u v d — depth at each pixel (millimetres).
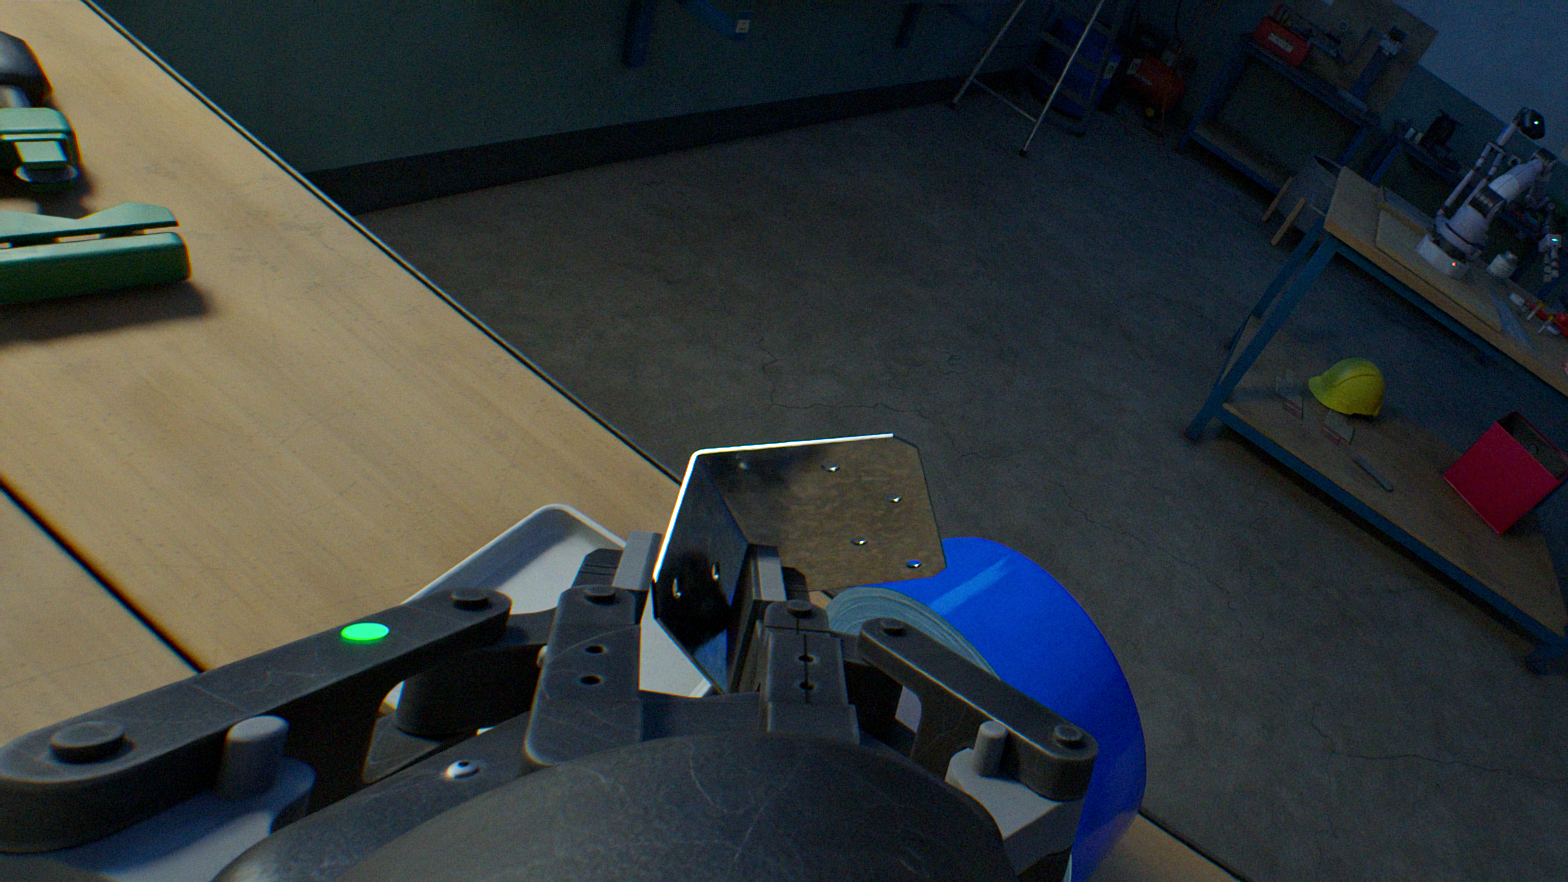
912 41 2790
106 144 351
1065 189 3238
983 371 1991
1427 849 1504
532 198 1611
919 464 184
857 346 1810
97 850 62
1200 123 4723
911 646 145
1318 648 1821
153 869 62
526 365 395
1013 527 1626
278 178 393
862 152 2566
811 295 1864
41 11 384
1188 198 4008
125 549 246
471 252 1417
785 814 56
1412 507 2255
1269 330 2041
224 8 993
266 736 74
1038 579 286
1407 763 1667
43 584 226
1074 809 121
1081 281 2666
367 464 313
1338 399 2486
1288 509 2226
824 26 2282
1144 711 1431
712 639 165
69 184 317
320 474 300
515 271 1441
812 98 2449
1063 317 2414
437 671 106
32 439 252
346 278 372
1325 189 3954
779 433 1492
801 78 2334
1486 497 2433
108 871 60
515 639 114
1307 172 4022
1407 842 1493
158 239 307
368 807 71
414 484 318
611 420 1313
